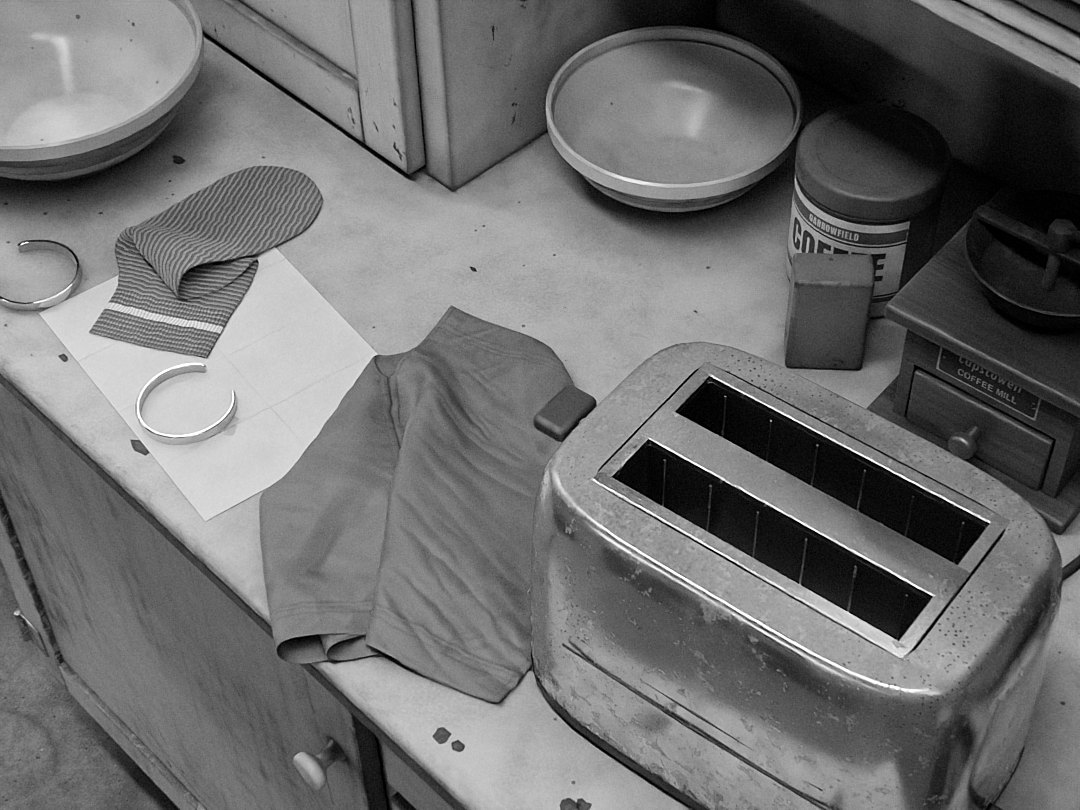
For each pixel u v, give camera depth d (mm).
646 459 954
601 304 1283
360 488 1143
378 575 1105
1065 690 1060
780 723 894
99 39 1448
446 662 1077
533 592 1003
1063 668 1070
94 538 1521
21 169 1308
